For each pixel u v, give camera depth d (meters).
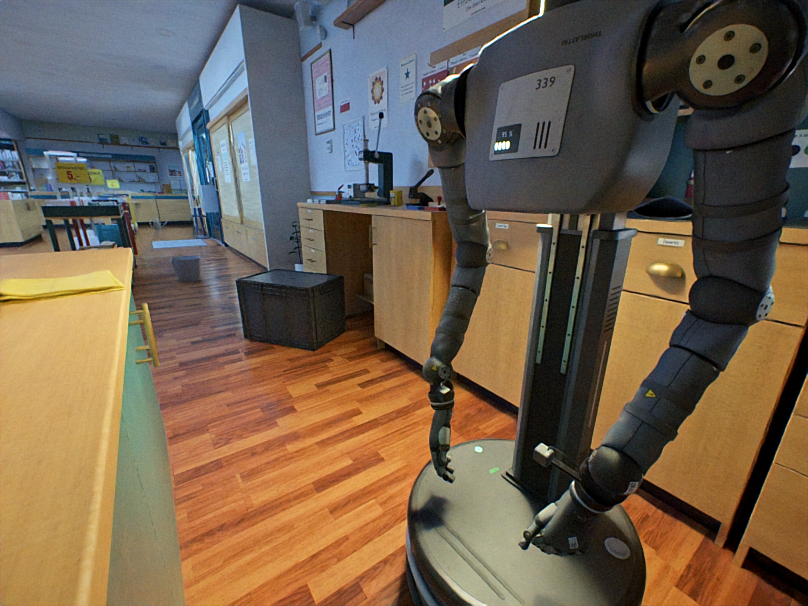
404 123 2.682
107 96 7.392
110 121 10.074
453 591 0.673
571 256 0.694
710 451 0.999
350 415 1.634
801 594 0.918
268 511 1.137
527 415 0.849
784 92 0.351
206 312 3.000
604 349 0.733
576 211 0.492
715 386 0.963
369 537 1.055
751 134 0.377
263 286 2.279
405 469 1.318
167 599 0.559
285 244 4.348
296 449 1.413
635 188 0.518
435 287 1.758
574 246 0.685
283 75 3.872
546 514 0.613
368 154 2.485
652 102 0.449
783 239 0.805
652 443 0.513
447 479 0.815
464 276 0.869
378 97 2.881
